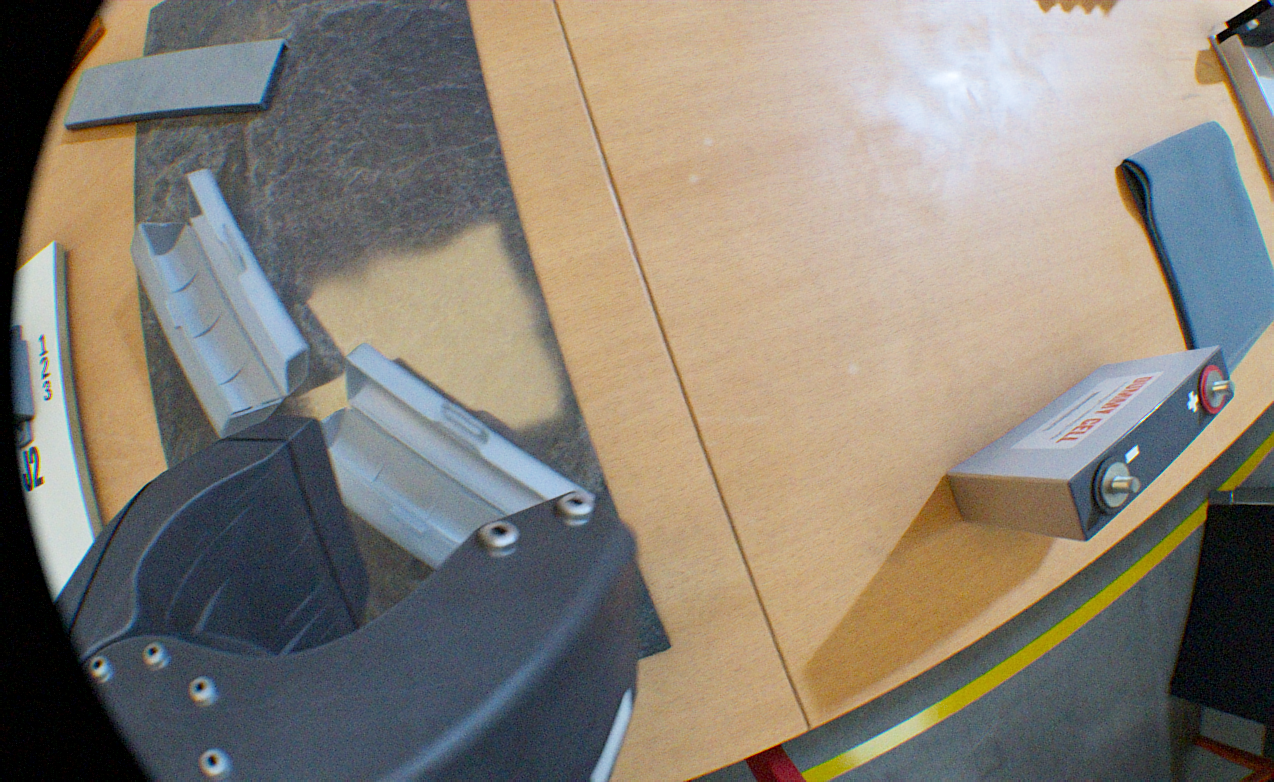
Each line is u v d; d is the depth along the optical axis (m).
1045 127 0.319
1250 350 0.349
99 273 0.197
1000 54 0.319
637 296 0.258
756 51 0.283
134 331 0.201
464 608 0.084
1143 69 0.354
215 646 0.073
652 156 0.266
